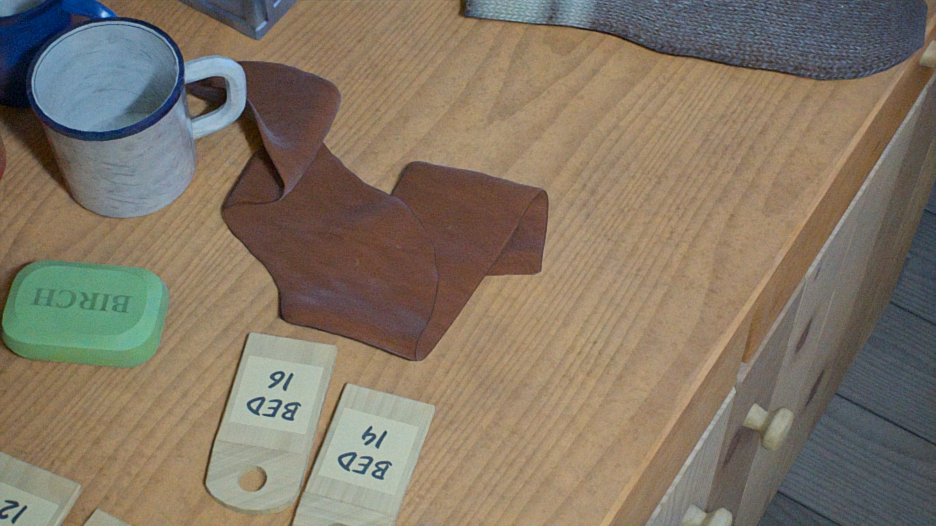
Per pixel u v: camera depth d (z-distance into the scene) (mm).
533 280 905
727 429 1140
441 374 872
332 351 873
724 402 1077
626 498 836
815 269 1146
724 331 887
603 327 888
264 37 1005
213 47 1001
